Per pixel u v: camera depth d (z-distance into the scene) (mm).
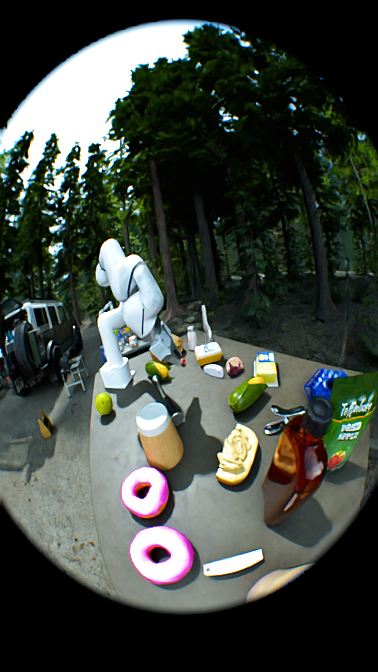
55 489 439
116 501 152
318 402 74
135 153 4878
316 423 63
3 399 1173
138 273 346
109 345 560
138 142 4252
